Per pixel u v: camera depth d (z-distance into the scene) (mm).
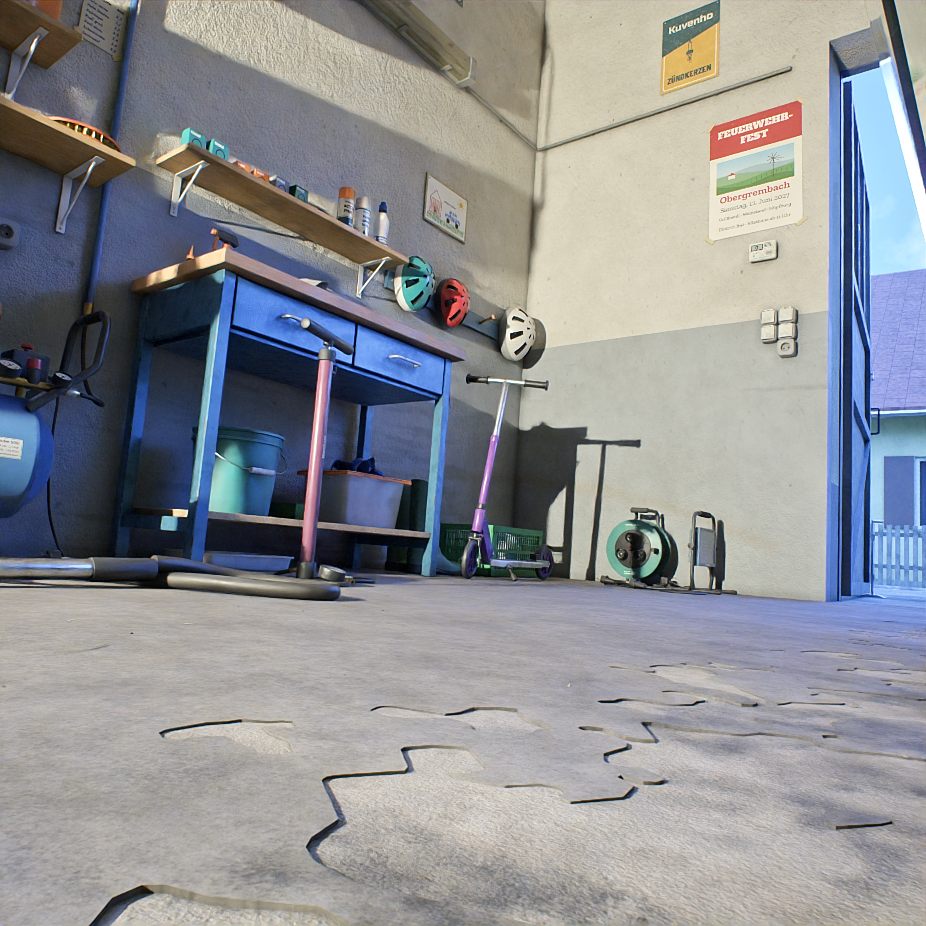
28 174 1988
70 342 1952
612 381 3623
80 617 796
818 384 3022
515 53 3973
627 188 3730
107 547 2147
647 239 3616
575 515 3647
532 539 3306
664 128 3646
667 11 3728
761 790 353
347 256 2920
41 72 2018
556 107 4088
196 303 2016
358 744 379
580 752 395
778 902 233
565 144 4011
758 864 262
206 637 720
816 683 705
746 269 3283
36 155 1958
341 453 2902
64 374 1765
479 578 2795
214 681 511
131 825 254
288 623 888
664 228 3566
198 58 2416
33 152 1943
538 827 285
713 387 3299
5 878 209
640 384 3525
